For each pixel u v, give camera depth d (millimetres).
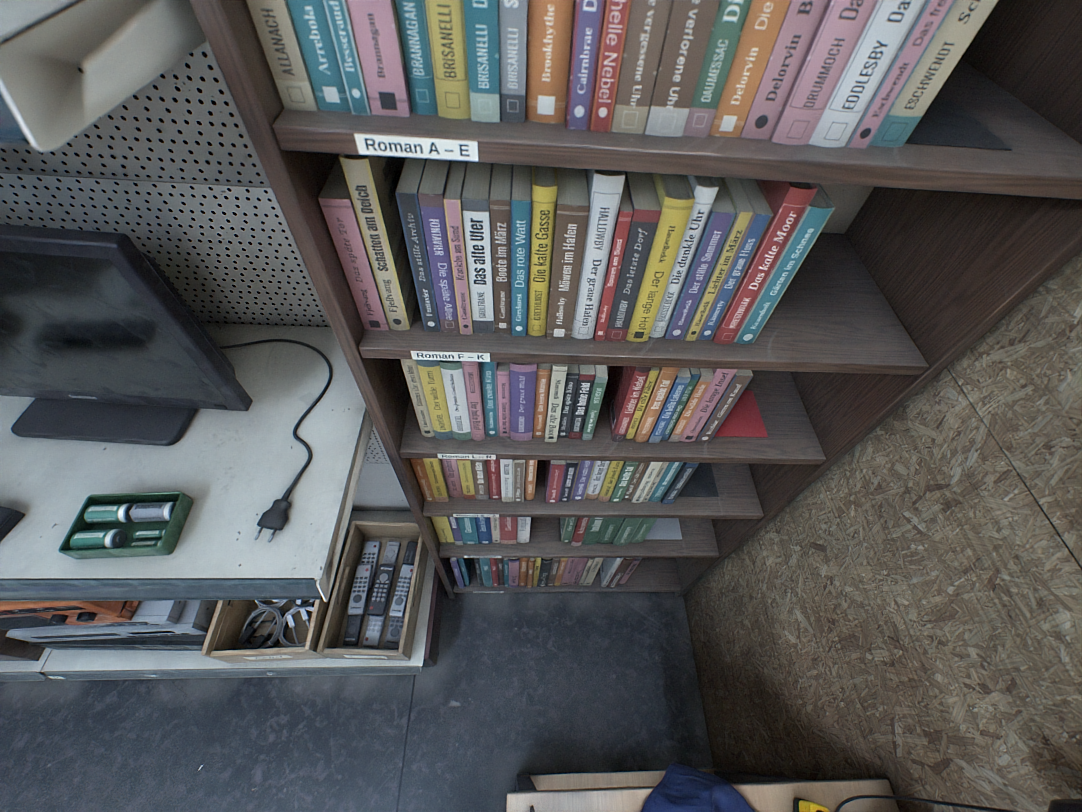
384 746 1347
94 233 473
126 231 709
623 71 376
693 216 491
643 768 1361
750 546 1186
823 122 412
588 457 828
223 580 605
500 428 813
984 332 585
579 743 1385
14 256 479
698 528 1336
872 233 755
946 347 619
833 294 720
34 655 1239
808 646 943
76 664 1252
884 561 753
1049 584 519
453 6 344
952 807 627
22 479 663
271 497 674
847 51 368
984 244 571
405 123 394
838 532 863
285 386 788
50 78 252
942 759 644
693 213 489
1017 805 547
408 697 1420
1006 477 568
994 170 424
